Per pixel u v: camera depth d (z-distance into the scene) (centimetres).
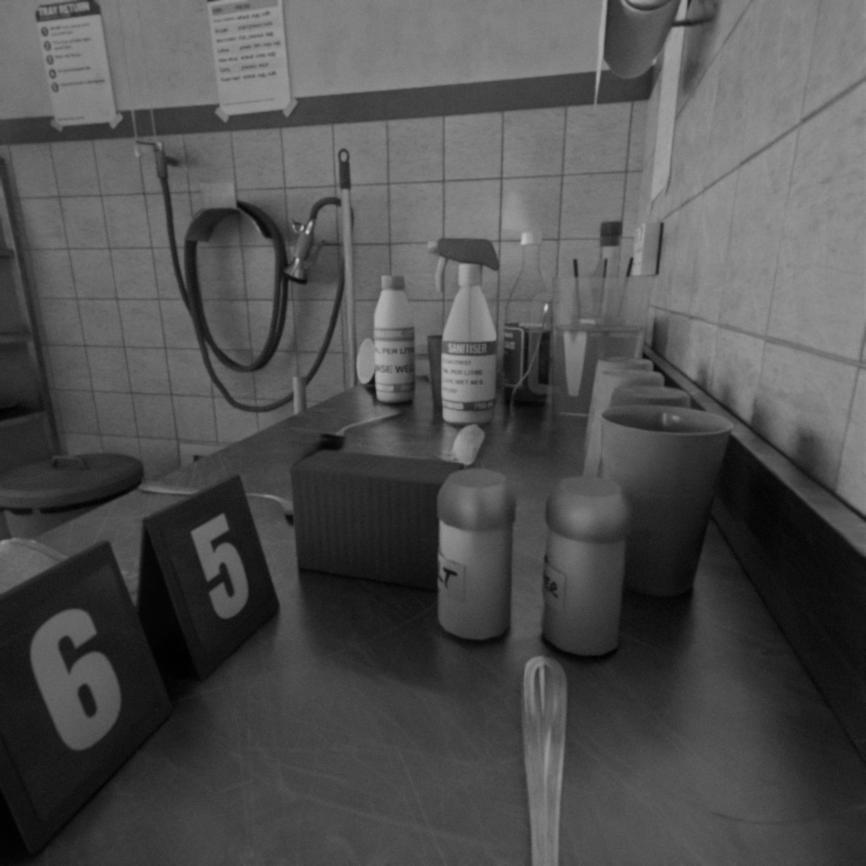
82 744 21.9
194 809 21.5
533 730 24.0
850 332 31.1
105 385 186.2
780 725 25.4
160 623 30.6
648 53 79.5
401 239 151.5
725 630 32.3
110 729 23.1
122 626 24.4
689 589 36.6
